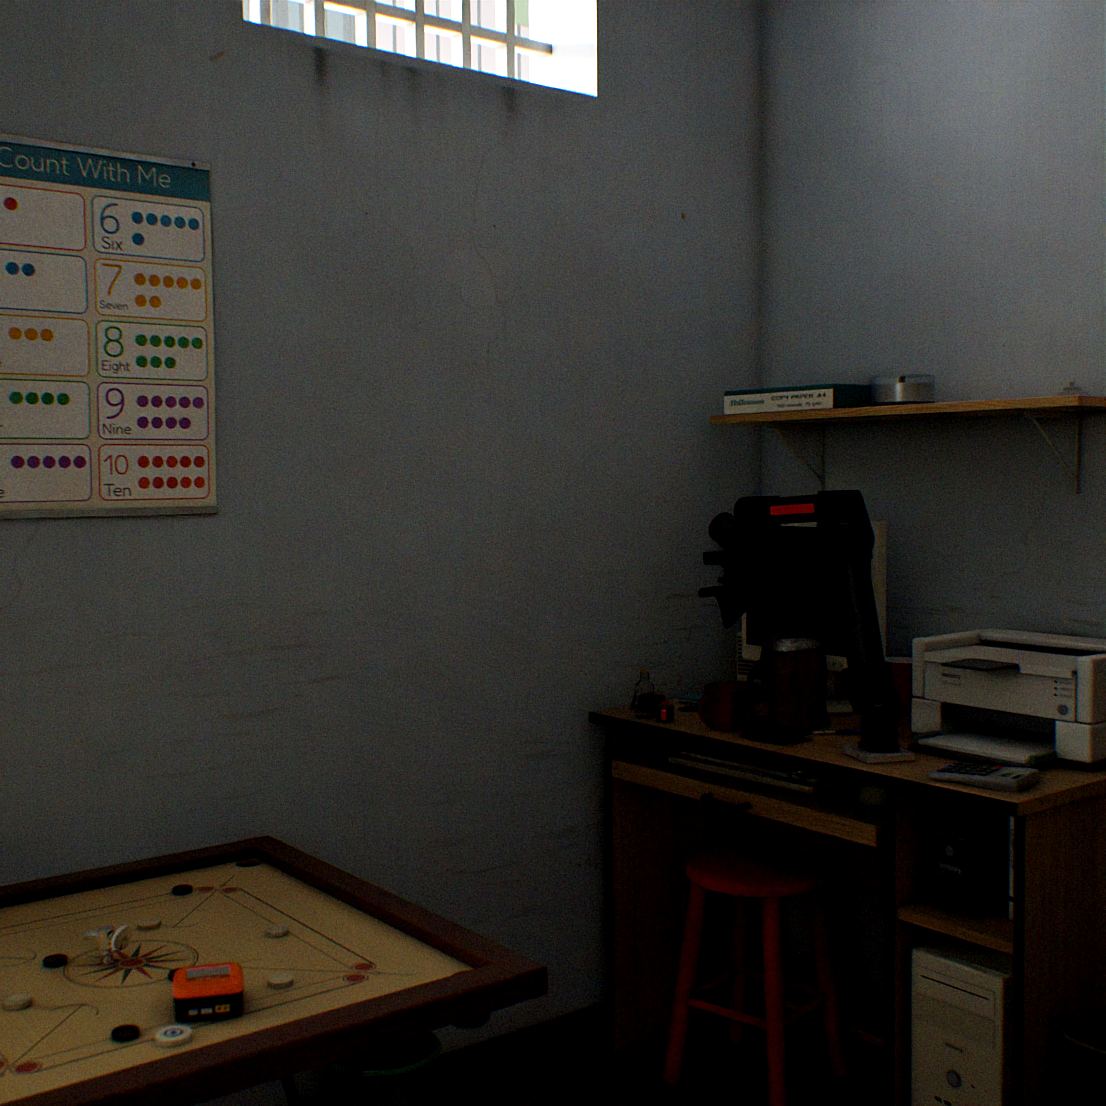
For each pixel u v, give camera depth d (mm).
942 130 2690
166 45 2209
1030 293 2548
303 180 2370
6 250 2059
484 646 2648
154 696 2235
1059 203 2493
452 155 2561
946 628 2728
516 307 2667
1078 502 2486
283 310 2355
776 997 2522
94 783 2178
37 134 2087
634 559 2884
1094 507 2461
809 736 2499
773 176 3053
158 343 2210
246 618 2333
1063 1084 2048
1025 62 2538
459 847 2628
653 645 2927
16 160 2066
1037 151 2525
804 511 2421
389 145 2475
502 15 2815
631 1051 2852
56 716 2137
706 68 2965
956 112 2662
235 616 2320
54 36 2098
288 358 2365
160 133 2208
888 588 2840
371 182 2455
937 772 2135
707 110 2971
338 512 2437
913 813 2244
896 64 2772
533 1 2932
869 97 2830
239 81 2290
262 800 2364
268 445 2347
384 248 2477
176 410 2235
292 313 2366
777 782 2525
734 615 2665
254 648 2344
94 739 2176
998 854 2203
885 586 2652
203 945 1802
